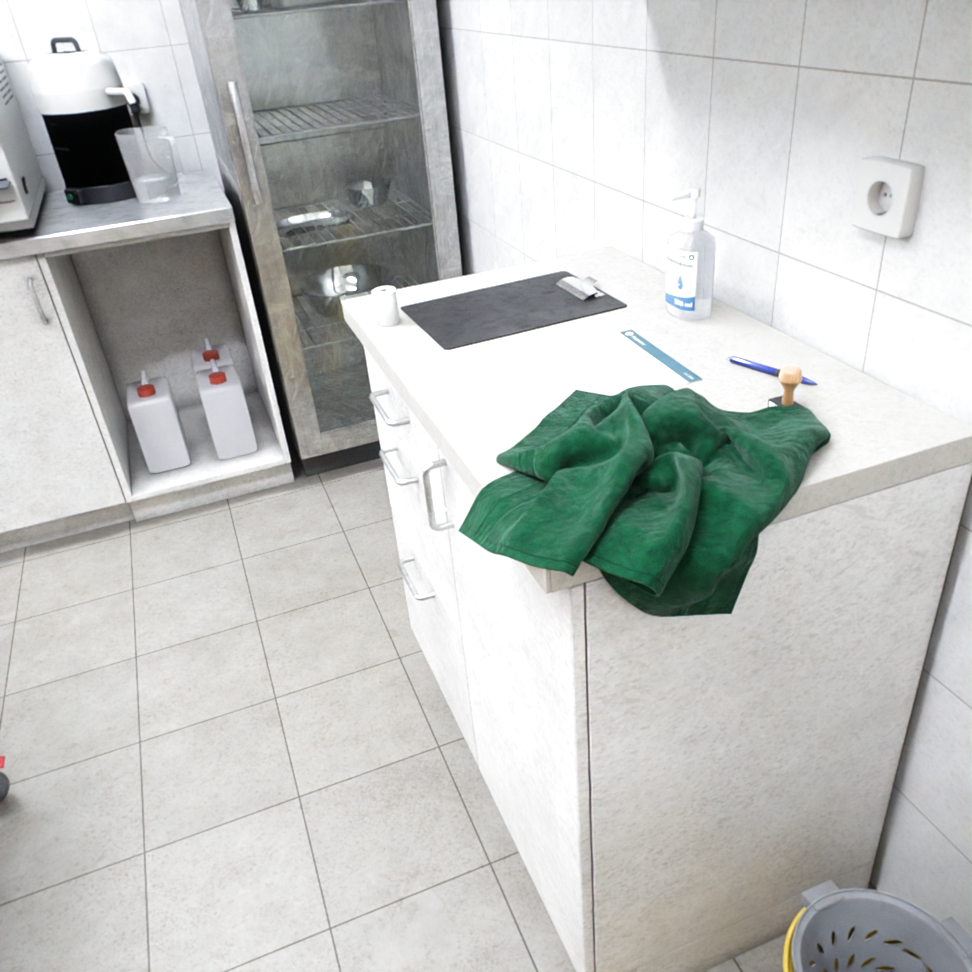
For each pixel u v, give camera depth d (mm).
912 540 1045
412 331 1412
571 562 831
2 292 2206
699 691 1034
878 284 1120
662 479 908
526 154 2052
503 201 2267
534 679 1094
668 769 1087
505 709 1293
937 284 1034
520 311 1441
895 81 1017
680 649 984
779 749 1158
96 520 2656
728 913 1323
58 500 2513
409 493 1577
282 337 2512
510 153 2141
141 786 1796
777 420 1036
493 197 2328
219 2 2072
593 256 1672
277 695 1988
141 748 1885
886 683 1176
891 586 1074
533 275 1604
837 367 1168
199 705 1982
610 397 1032
